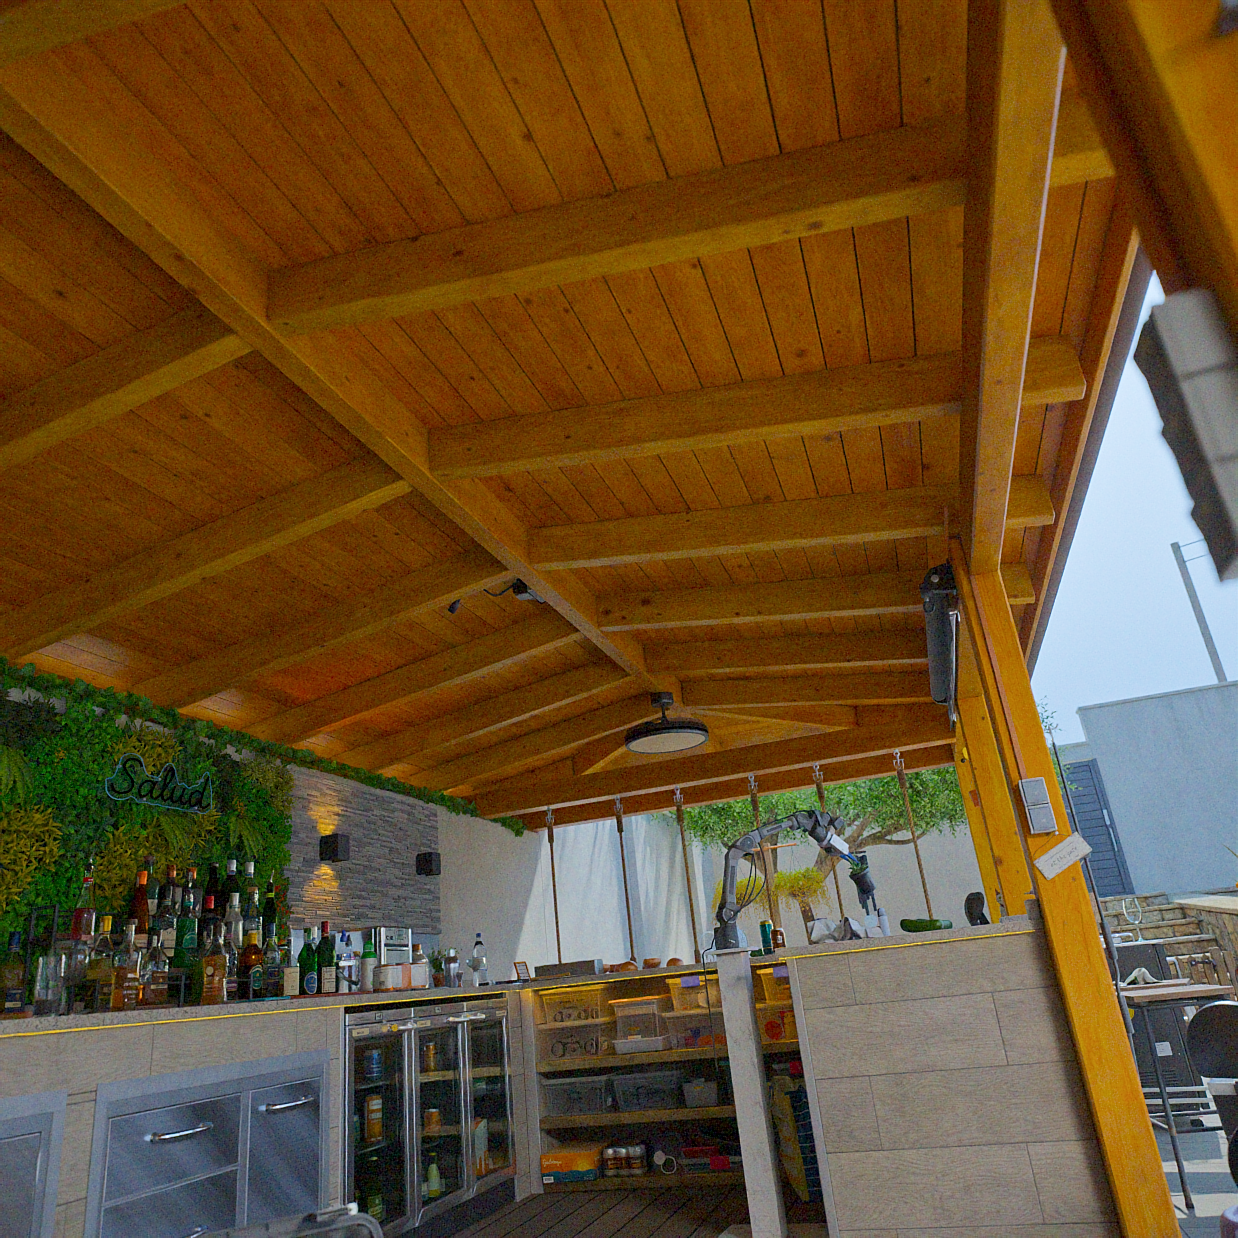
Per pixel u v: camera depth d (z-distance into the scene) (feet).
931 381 8.397
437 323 8.366
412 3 5.482
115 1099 7.756
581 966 15.520
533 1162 14.422
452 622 14.644
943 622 12.695
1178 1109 13.837
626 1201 13.146
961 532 10.661
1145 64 2.504
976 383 7.287
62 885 10.667
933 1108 9.501
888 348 8.439
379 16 5.569
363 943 14.956
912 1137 9.481
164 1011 8.312
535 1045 15.036
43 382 8.273
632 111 6.134
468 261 7.047
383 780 17.606
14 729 10.525
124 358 8.012
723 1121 15.238
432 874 18.326
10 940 9.576
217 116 6.311
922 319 8.032
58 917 10.577
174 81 6.061
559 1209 13.094
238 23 5.651
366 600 13.014
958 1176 9.251
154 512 10.359
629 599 14.675
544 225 6.910
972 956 9.817
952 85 5.851
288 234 7.364
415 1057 12.032
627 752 22.807
